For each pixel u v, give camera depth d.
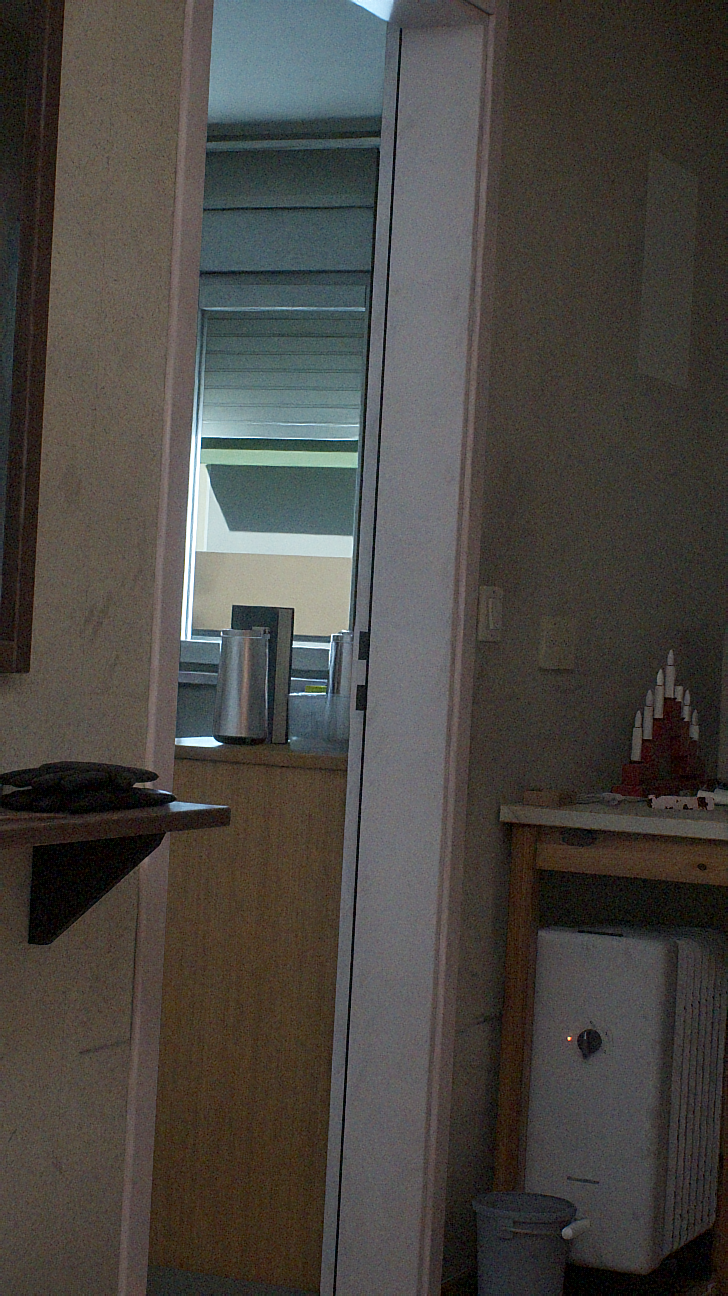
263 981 4.347
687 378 5.071
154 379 3.170
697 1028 4.381
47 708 2.983
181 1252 4.400
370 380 4.139
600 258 4.594
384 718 4.101
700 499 5.196
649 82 4.786
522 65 4.212
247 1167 4.354
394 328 4.105
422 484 4.082
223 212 7.422
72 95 2.965
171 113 3.175
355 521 7.220
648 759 4.643
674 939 4.357
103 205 3.040
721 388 5.287
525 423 4.304
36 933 2.964
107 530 3.086
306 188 7.287
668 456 4.997
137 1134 3.201
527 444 4.317
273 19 5.938
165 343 3.190
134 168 3.101
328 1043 4.299
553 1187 4.280
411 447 4.091
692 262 5.063
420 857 4.074
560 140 4.385
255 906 4.355
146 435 3.159
